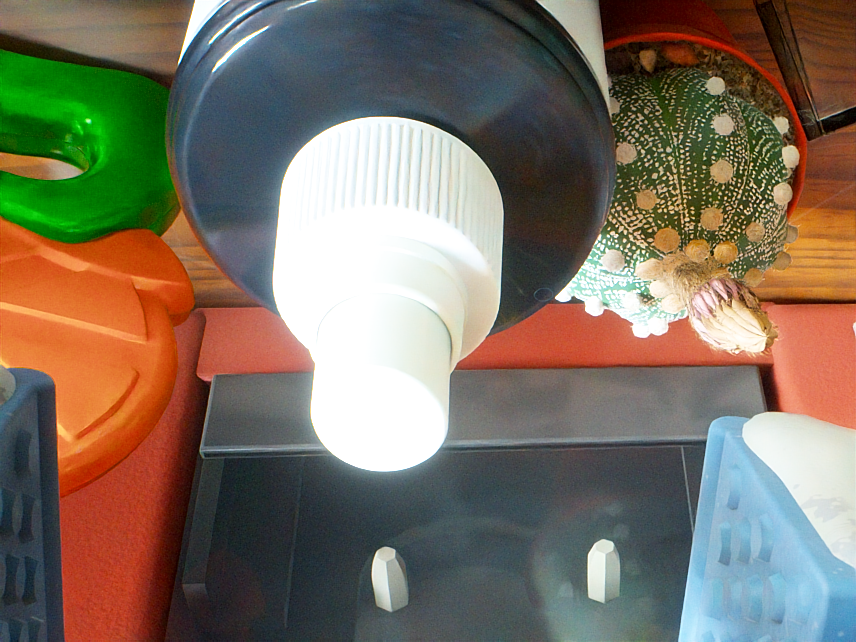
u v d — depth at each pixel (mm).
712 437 103
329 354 163
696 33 254
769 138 257
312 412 163
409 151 177
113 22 276
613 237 248
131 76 280
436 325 169
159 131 272
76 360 231
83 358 232
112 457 227
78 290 240
